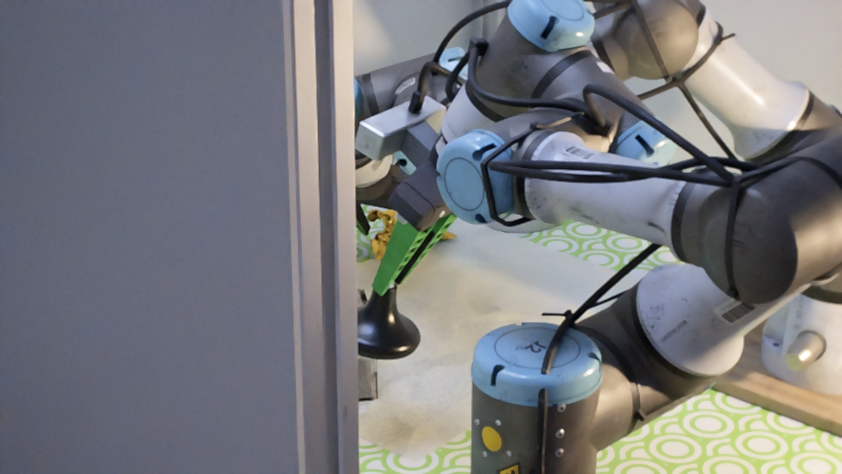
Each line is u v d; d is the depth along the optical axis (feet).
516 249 6.038
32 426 3.228
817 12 5.868
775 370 5.118
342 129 2.584
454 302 5.665
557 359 3.826
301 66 2.474
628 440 4.882
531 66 4.093
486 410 3.839
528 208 3.756
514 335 3.928
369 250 6.032
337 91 2.551
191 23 2.547
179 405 2.889
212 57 2.541
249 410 2.765
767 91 5.170
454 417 4.995
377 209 6.355
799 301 5.040
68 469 3.193
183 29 2.563
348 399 2.785
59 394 3.128
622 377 3.940
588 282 5.801
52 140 2.880
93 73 2.745
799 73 5.992
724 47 5.116
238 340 2.724
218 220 2.657
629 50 4.750
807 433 4.918
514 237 6.130
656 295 3.975
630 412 3.961
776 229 3.272
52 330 3.073
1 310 3.165
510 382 3.766
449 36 4.884
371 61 6.326
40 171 2.934
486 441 3.869
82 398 3.081
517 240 6.107
